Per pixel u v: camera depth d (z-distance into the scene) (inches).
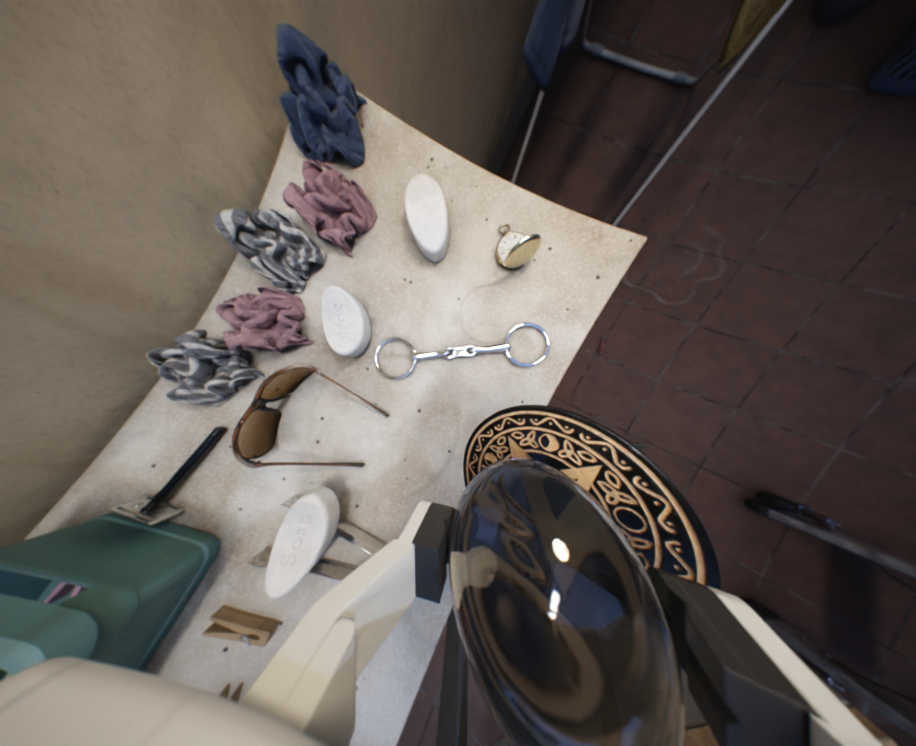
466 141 27.91
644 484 3.04
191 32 9.67
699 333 40.44
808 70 40.77
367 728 11.11
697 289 40.64
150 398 12.09
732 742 2.00
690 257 40.84
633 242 10.85
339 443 11.52
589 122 42.44
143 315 11.04
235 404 11.88
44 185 8.61
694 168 41.22
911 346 39.15
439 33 18.97
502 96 32.16
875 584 38.80
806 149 40.46
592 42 42.69
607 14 42.66
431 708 41.87
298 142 11.46
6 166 8.20
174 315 11.72
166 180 10.06
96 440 12.17
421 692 42.01
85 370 10.75
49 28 8.08
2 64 7.82
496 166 40.64
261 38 11.00
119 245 9.86
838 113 40.41
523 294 11.10
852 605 38.88
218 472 11.83
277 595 9.30
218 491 11.80
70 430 11.42
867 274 39.59
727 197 40.81
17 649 7.84
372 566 2.38
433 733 41.76
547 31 10.54
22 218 8.59
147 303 10.96
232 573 11.65
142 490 11.98
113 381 11.45
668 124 41.65
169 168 10.02
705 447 39.99
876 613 38.77
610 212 41.82
